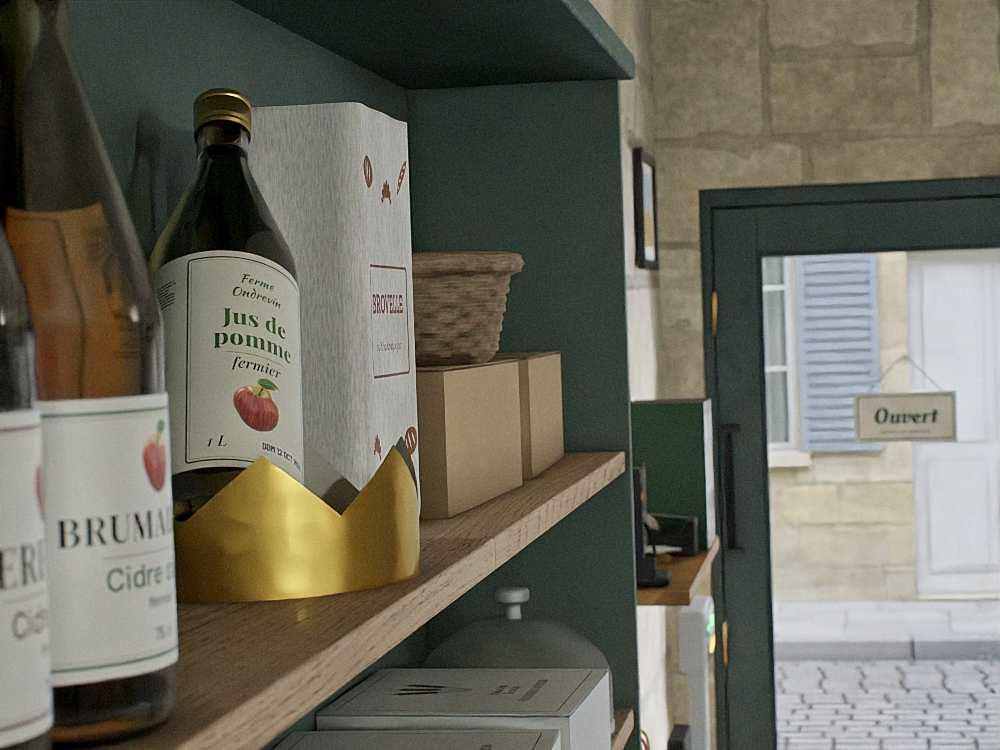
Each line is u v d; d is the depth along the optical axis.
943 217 4.821
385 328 1.242
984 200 4.804
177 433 1.008
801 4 4.853
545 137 1.973
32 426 0.559
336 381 1.184
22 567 0.550
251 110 1.171
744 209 4.898
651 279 4.800
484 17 1.537
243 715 0.707
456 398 1.383
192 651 0.830
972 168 4.800
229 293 1.051
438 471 1.350
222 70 1.393
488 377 1.489
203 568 0.975
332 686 0.829
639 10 4.646
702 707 3.492
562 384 1.977
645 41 4.764
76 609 0.635
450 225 1.991
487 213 1.985
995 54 4.785
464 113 1.985
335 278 1.182
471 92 1.984
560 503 1.512
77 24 1.127
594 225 1.967
